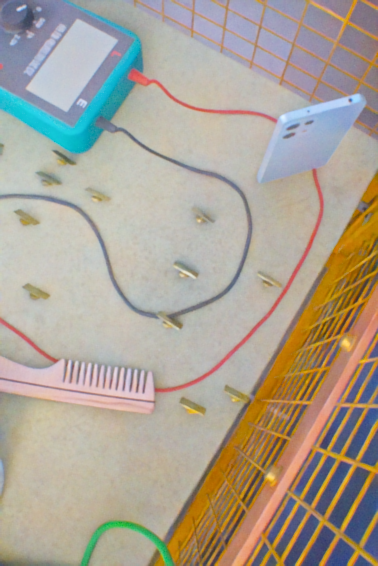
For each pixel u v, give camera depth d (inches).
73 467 24.58
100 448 24.73
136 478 24.56
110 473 24.57
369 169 26.90
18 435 24.75
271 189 26.66
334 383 16.36
